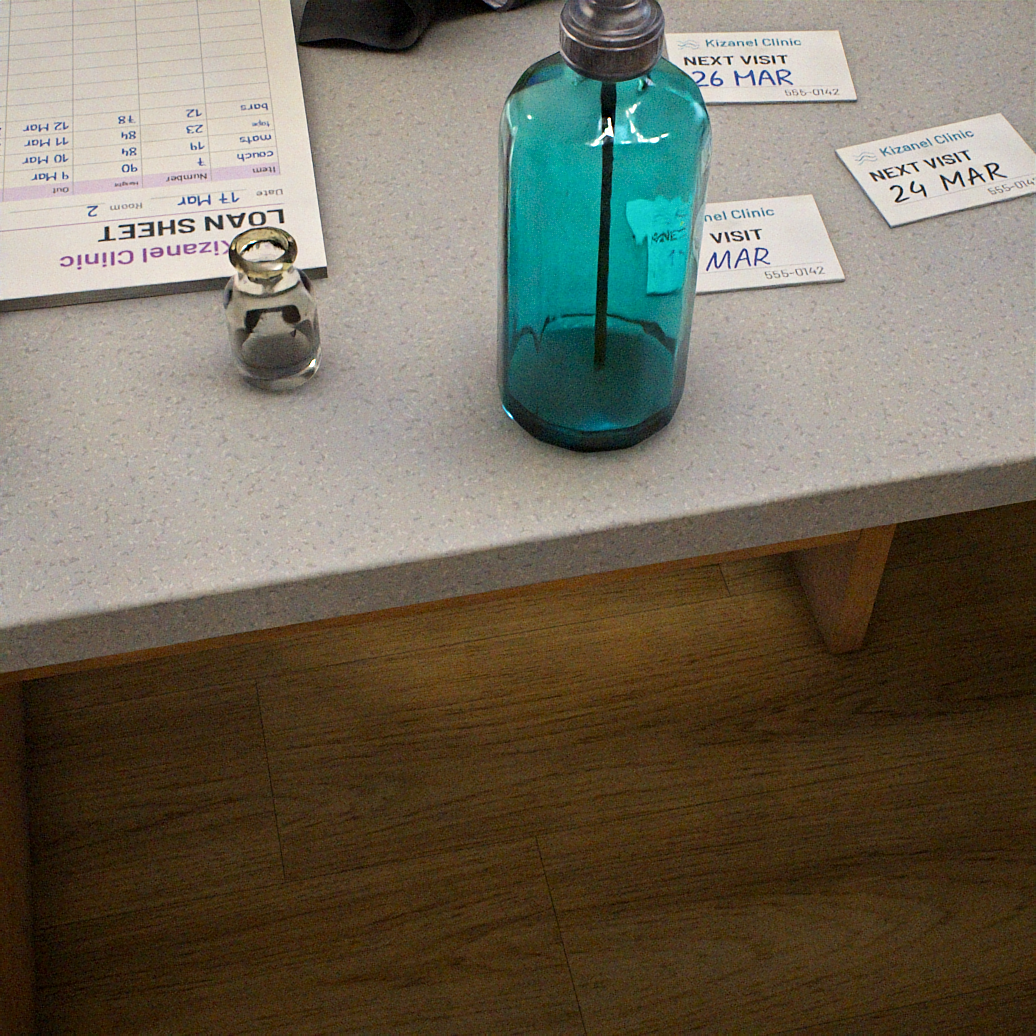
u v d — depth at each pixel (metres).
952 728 1.461
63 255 0.726
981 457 0.666
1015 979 1.316
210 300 0.719
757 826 1.399
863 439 0.671
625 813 1.406
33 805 1.408
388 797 1.415
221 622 0.637
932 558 1.579
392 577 0.638
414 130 0.793
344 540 0.637
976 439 0.672
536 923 1.343
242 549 0.634
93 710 1.467
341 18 0.836
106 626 0.624
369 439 0.670
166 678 1.489
